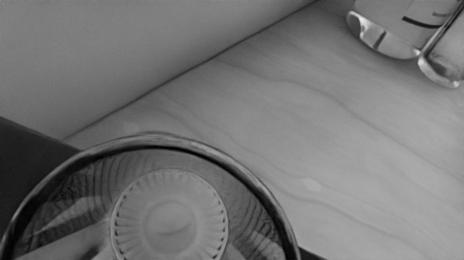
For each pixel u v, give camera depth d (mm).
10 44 117
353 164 208
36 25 120
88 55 149
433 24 274
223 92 220
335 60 276
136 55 176
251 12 247
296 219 174
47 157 52
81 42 141
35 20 118
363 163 211
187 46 209
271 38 273
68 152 59
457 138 252
